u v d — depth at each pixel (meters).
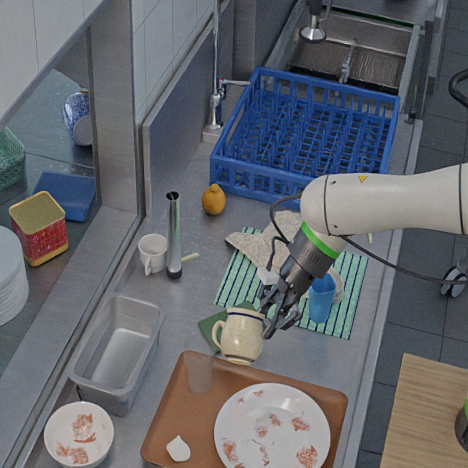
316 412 1.836
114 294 1.942
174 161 2.346
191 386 1.893
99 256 2.089
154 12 2.060
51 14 1.507
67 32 1.592
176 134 2.318
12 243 1.958
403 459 1.817
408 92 2.913
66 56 2.112
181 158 2.408
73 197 2.292
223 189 2.404
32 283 2.049
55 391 1.792
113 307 1.948
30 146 2.462
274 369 1.949
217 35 2.414
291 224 2.273
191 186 2.419
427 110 4.518
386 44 3.313
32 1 1.422
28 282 2.051
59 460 1.648
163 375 1.913
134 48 1.973
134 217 2.205
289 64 3.190
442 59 4.950
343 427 1.840
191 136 2.469
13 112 1.433
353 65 3.249
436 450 1.838
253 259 2.184
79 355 1.800
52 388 1.836
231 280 2.147
